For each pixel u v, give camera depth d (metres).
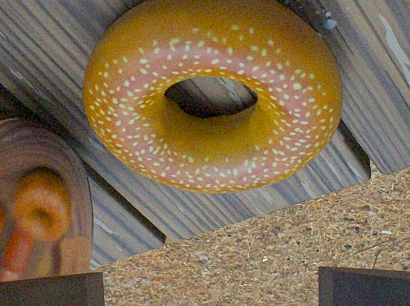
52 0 0.304
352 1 0.296
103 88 0.291
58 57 0.325
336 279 0.106
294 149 0.306
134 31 0.276
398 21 0.301
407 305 0.081
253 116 0.316
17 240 0.291
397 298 0.084
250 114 0.321
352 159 0.360
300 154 0.309
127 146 0.310
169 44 0.271
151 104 0.299
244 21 0.271
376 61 0.316
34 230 0.297
